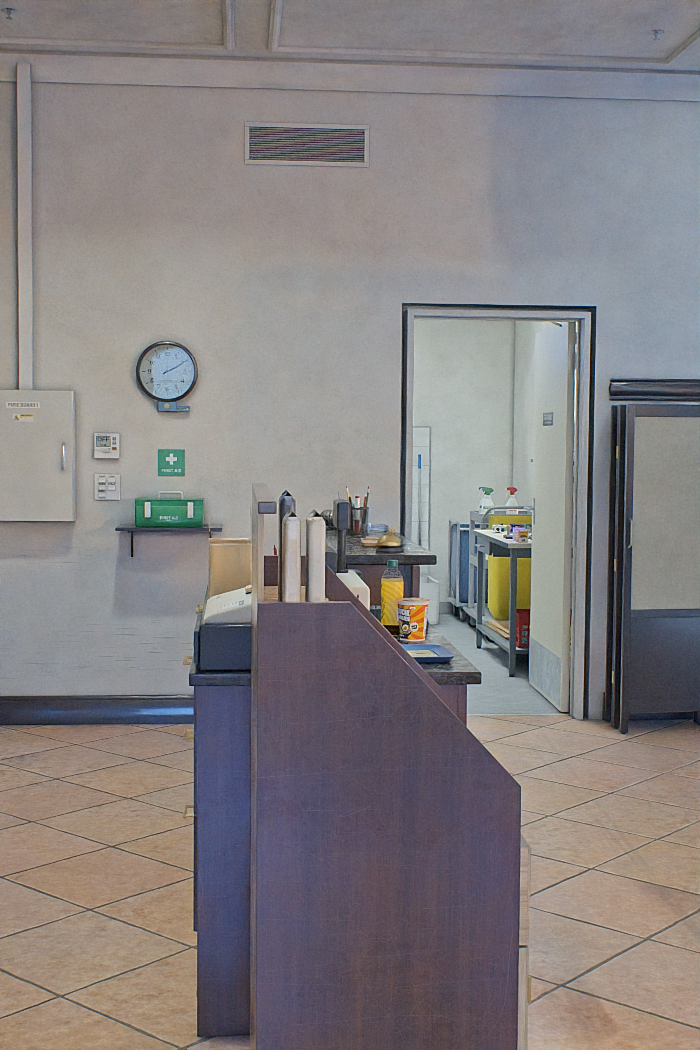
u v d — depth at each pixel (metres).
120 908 4.093
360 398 6.742
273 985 2.212
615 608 6.692
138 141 6.578
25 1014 3.335
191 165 6.605
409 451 6.774
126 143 6.574
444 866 2.222
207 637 3.173
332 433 6.742
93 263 6.597
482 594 9.259
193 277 6.639
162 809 5.188
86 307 6.607
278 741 2.188
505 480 11.078
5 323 6.581
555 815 5.151
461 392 11.004
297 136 6.632
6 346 6.589
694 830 4.967
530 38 6.158
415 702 2.202
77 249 6.587
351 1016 2.226
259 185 6.637
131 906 4.111
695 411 6.559
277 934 2.207
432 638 3.744
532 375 10.342
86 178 6.569
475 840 2.224
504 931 2.237
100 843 4.753
